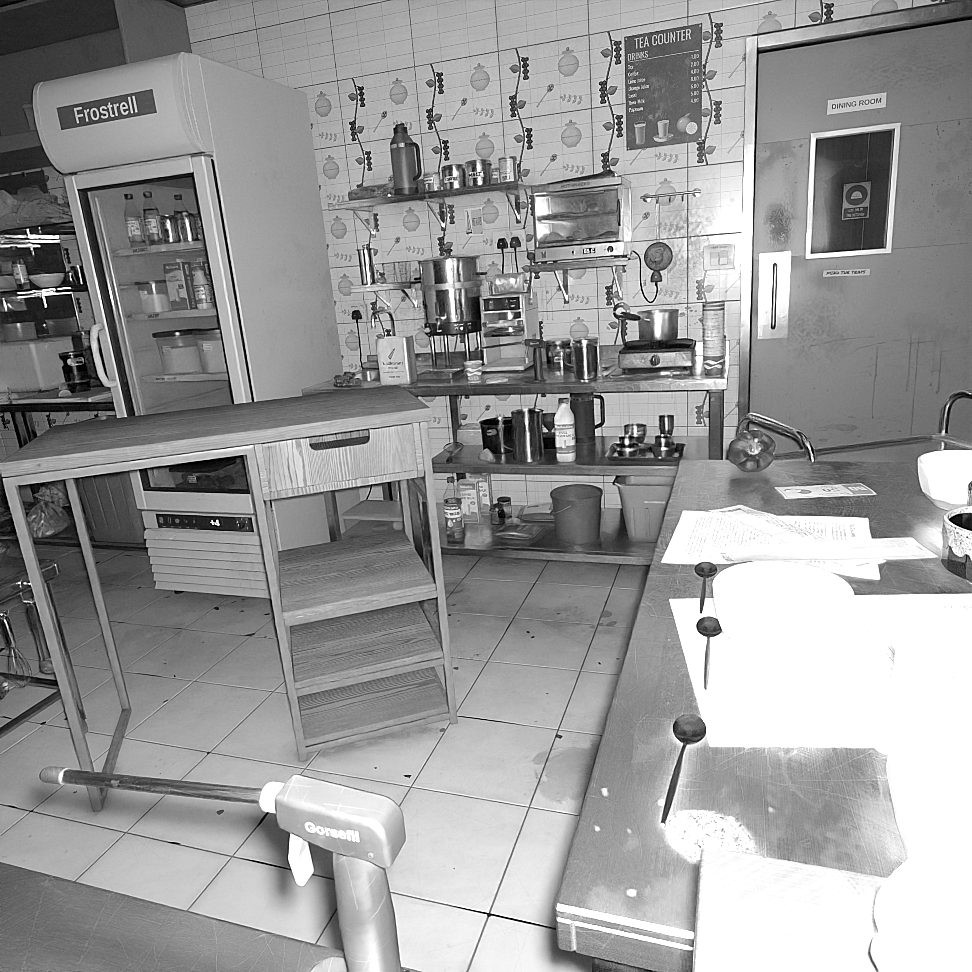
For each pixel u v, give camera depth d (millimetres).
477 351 3364
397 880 1681
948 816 508
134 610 3236
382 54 3223
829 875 356
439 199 3278
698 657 796
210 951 526
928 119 2716
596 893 512
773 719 682
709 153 2930
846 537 1081
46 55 3746
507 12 3014
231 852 1805
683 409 3256
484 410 3561
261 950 524
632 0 2860
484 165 3025
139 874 1760
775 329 3090
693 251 3054
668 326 2794
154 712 2437
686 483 1397
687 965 484
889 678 731
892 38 2680
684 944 479
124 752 2235
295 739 2230
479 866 1702
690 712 704
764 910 340
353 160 3405
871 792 585
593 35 2939
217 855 1799
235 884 1707
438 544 2075
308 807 430
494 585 3192
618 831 566
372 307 3591
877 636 809
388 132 3315
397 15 3155
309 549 2446
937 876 311
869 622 839
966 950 272
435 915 1582
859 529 1105
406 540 2457
